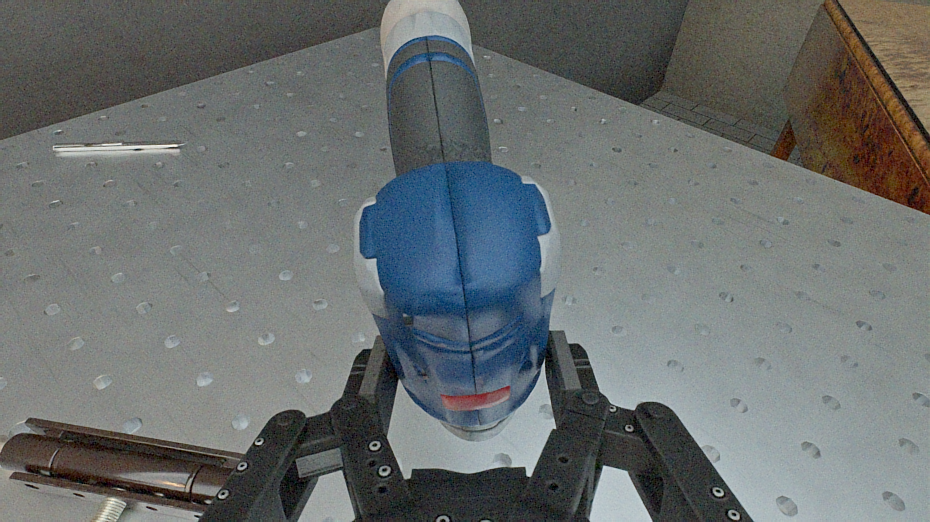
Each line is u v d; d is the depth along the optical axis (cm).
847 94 99.9
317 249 48.7
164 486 30.3
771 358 41.3
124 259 46.8
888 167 79.3
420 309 13.3
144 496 29.8
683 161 62.8
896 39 103.8
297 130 64.7
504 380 17.0
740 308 45.2
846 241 52.6
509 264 13.2
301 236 50.0
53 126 63.2
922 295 47.2
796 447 35.7
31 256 46.6
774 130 227.3
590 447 13.5
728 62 226.9
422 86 21.3
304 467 15.7
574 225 52.8
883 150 81.9
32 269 45.4
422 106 21.0
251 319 42.2
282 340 40.8
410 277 13.2
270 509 13.6
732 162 63.0
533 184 15.0
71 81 73.6
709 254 50.3
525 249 13.5
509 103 72.4
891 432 36.9
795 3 200.7
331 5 98.2
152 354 39.4
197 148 60.9
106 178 55.7
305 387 37.7
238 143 62.0
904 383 40.0
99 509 29.7
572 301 45.8
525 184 15.0
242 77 75.2
